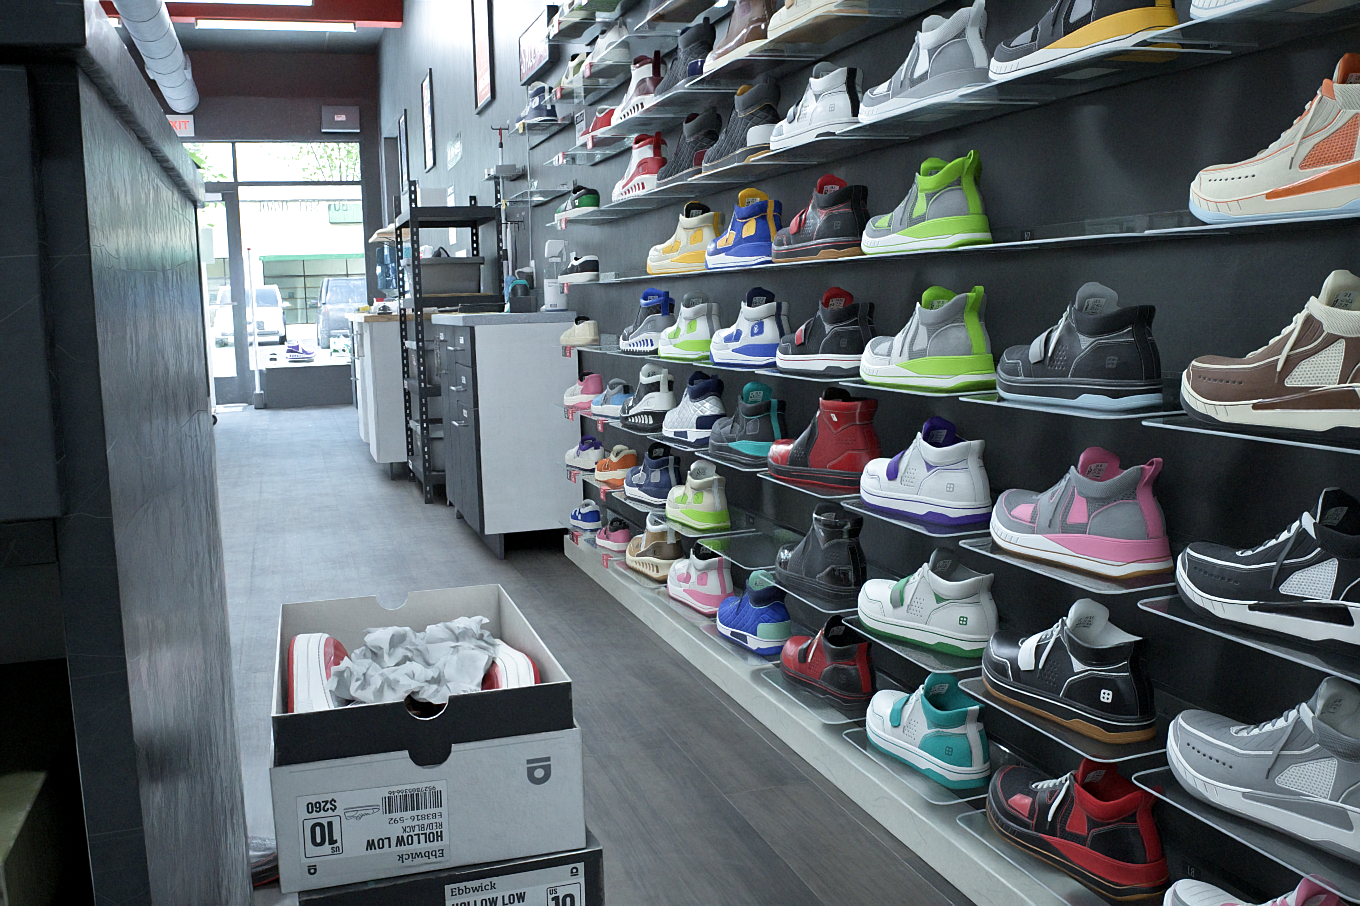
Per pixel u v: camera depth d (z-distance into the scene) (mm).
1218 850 1444
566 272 3911
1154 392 1361
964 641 1775
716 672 2898
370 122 12143
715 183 2717
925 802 2016
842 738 2324
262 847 1952
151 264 583
